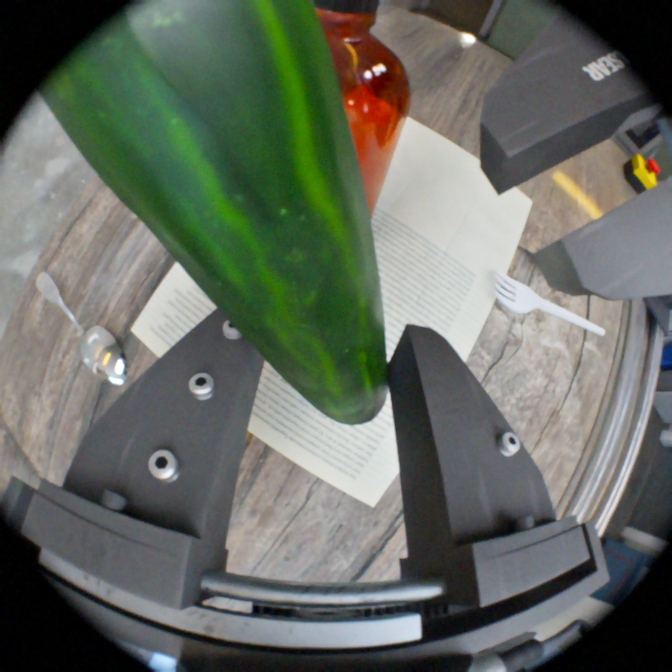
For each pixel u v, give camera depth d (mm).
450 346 91
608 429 226
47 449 191
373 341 63
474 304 260
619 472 220
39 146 147
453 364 84
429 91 317
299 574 203
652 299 256
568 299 275
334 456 227
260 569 200
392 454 231
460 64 348
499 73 359
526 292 263
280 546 207
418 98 310
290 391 233
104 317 226
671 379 1084
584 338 269
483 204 283
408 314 253
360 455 228
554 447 244
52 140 159
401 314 252
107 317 227
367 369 69
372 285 52
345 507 219
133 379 220
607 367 267
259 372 91
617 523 1071
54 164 182
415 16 387
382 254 260
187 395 57
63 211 234
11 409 189
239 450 68
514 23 1269
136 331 228
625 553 768
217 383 61
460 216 277
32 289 219
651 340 262
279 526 211
